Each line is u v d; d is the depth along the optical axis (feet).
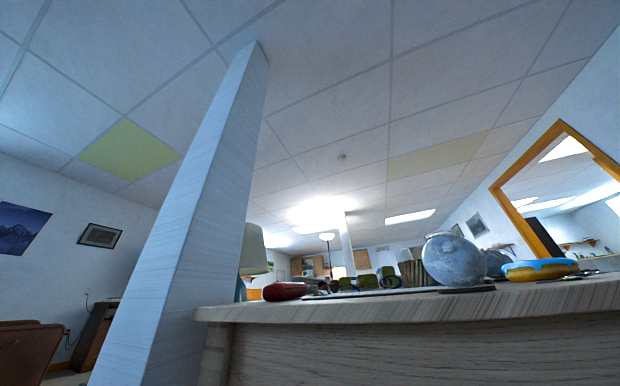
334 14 3.267
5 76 3.622
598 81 3.929
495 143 6.691
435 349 0.604
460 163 7.764
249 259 2.041
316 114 5.237
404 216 13.511
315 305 0.732
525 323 0.540
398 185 9.240
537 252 6.945
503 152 7.195
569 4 3.061
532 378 0.479
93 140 5.476
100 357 0.973
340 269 22.499
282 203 10.344
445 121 5.665
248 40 3.559
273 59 3.900
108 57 3.584
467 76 4.386
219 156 1.694
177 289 1.049
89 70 3.755
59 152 5.794
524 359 0.504
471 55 3.949
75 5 2.828
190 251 1.189
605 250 13.354
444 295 0.621
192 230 1.242
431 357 0.598
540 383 0.467
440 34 3.586
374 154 6.968
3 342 2.963
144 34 3.316
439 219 14.708
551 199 12.295
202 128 2.152
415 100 4.964
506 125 5.879
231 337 0.929
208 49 3.639
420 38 3.649
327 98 4.806
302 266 23.993
